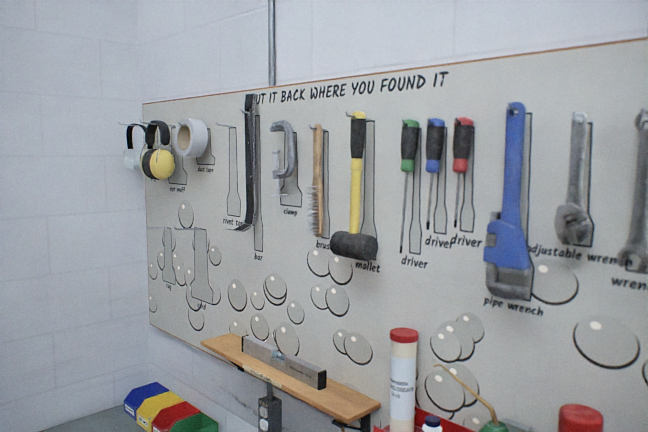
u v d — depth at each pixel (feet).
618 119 2.695
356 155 3.761
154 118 6.209
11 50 5.579
